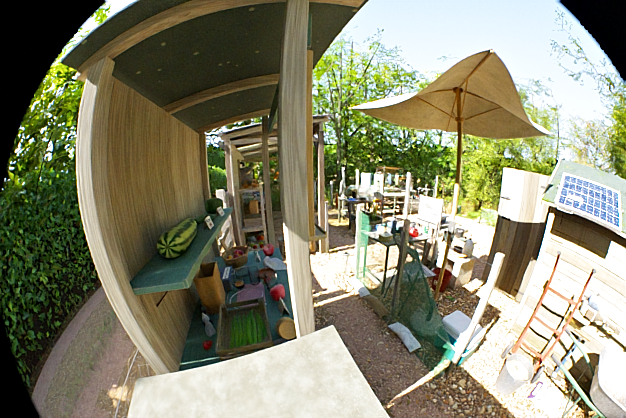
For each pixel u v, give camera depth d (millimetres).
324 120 2814
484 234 4978
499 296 2215
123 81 231
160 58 259
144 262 486
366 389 299
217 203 1209
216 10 170
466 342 1141
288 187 383
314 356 386
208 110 887
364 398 284
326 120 2825
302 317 513
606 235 514
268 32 375
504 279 2197
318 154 3012
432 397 1129
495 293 2291
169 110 592
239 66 546
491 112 1048
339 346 401
